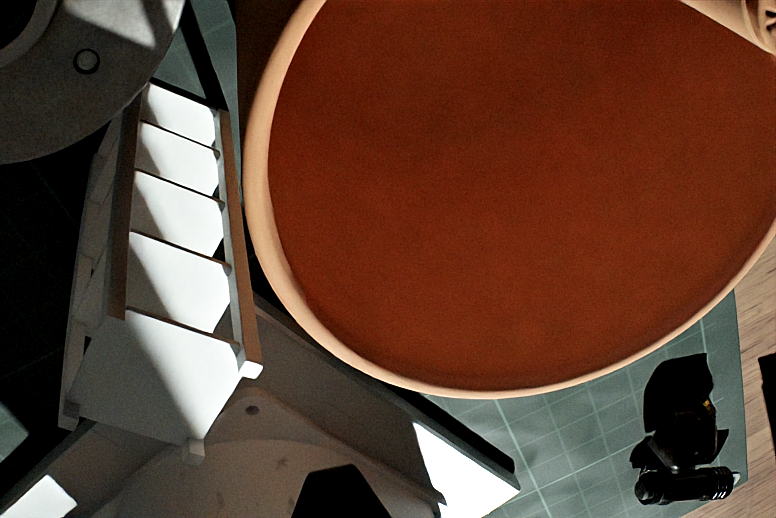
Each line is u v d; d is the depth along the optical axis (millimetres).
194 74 249
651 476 410
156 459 323
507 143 274
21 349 294
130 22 182
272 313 300
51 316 289
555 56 264
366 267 216
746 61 191
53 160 254
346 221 228
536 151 268
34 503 329
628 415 393
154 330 164
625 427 399
